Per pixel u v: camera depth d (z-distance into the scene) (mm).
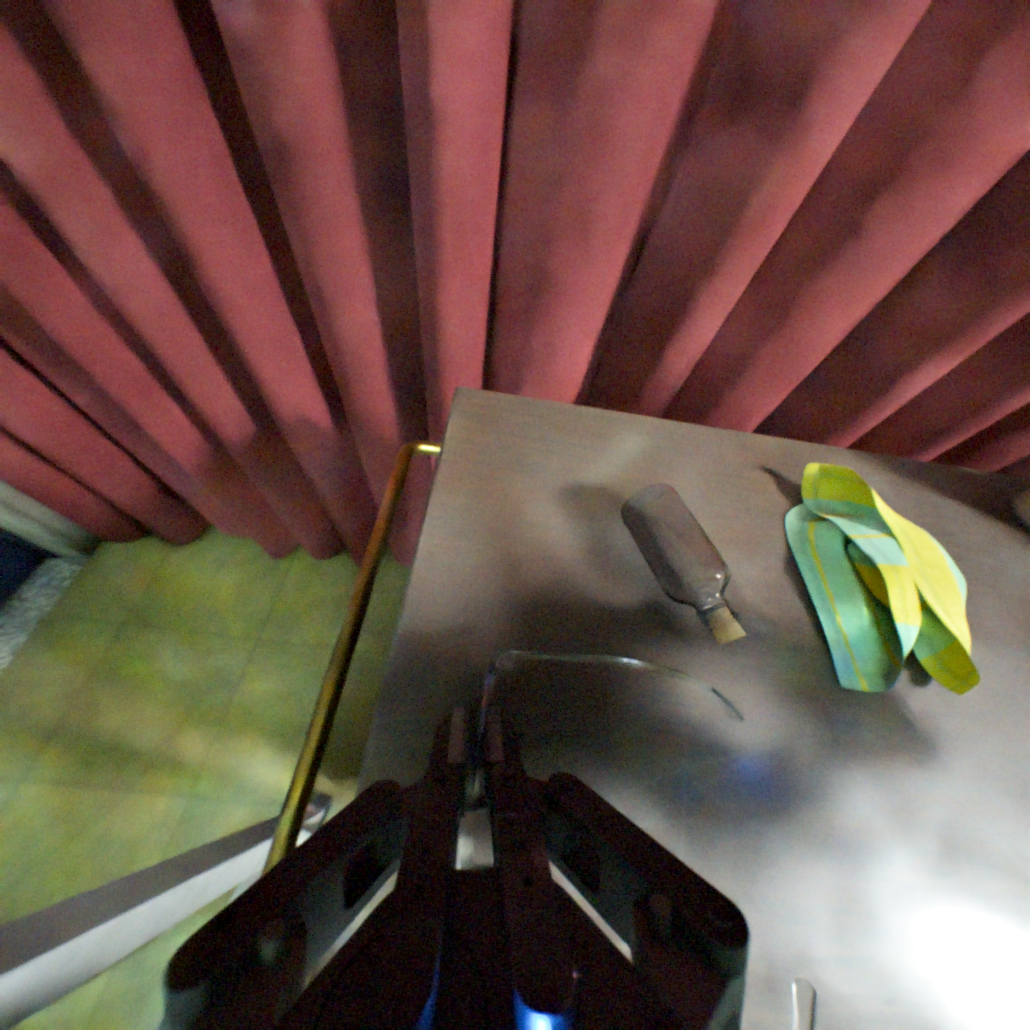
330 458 602
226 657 829
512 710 193
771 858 174
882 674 225
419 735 182
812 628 240
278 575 940
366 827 106
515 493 267
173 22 246
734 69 249
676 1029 68
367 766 173
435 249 306
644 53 226
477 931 82
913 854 182
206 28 264
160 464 695
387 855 114
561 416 316
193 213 309
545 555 244
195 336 434
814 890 170
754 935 159
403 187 327
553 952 72
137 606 862
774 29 221
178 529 878
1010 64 221
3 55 252
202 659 821
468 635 211
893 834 185
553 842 118
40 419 581
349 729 787
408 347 447
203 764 727
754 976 153
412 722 185
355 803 114
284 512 743
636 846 101
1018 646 252
